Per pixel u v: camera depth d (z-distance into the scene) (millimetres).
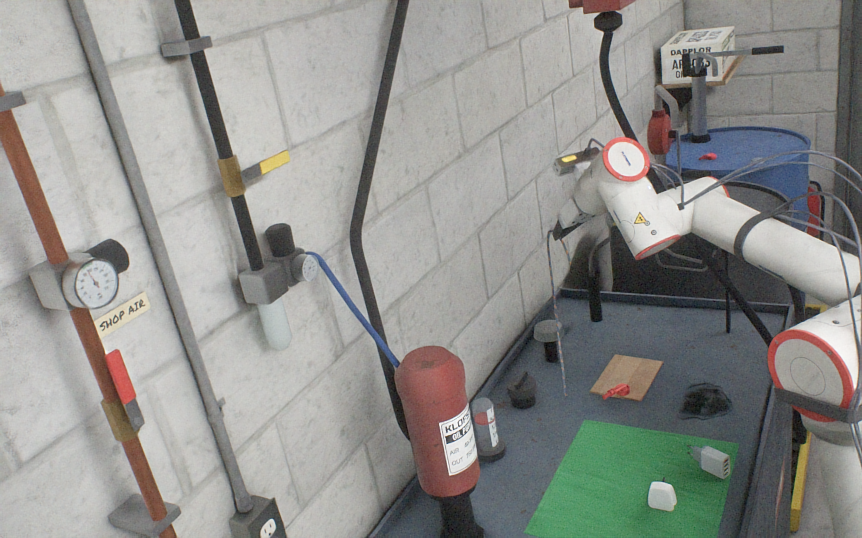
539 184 2283
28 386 907
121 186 1005
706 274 2250
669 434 1660
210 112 1069
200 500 1157
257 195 1230
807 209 2941
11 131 786
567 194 2500
